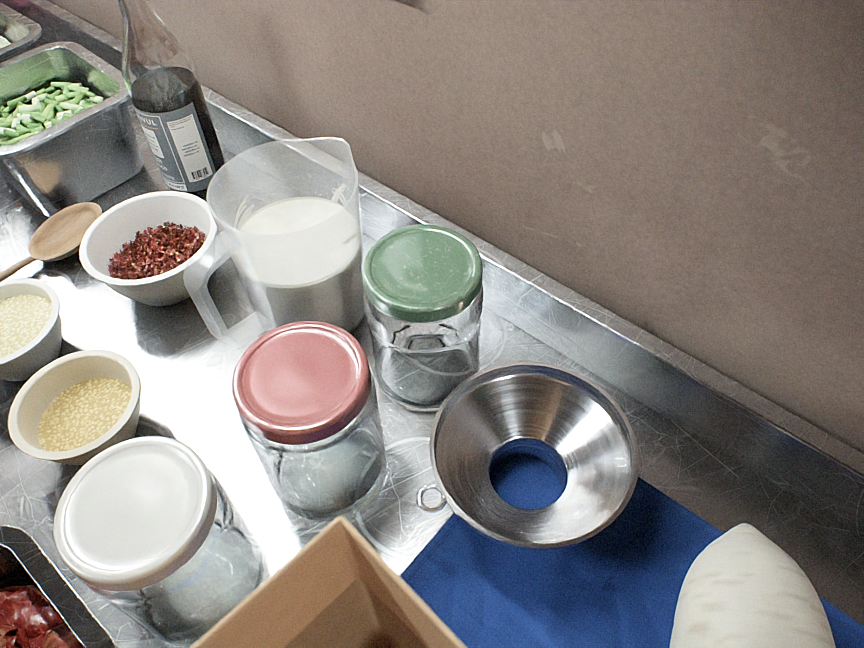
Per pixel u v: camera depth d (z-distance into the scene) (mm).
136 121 787
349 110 606
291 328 412
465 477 438
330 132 650
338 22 540
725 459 487
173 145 629
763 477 477
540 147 477
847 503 434
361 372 389
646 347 480
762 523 455
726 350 476
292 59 617
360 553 179
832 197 355
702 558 384
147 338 573
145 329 579
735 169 384
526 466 486
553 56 421
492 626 416
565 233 515
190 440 507
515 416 470
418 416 517
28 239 658
